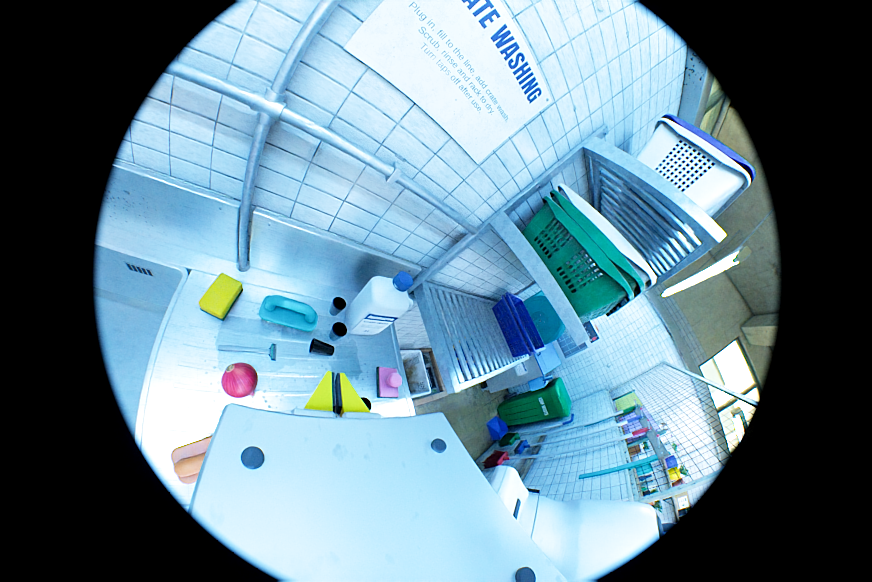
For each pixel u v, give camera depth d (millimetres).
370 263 511
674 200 183
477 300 919
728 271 634
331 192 325
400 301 436
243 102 112
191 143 114
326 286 525
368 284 435
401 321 977
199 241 232
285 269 415
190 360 160
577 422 1156
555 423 1379
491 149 338
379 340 562
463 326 689
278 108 144
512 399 1917
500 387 1792
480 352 658
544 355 1657
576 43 139
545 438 1175
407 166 335
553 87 226
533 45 156
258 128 153
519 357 886
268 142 195
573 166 415
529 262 407
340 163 284
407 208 423
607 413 990
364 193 355
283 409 258
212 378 181
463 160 354
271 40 77
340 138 223
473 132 299
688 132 141
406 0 88
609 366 1538
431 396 1368
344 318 516
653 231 324
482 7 103
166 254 174
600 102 245
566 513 66
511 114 274
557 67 188
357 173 313
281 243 349
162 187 112
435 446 50
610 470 434
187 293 201
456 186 407
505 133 309
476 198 452
